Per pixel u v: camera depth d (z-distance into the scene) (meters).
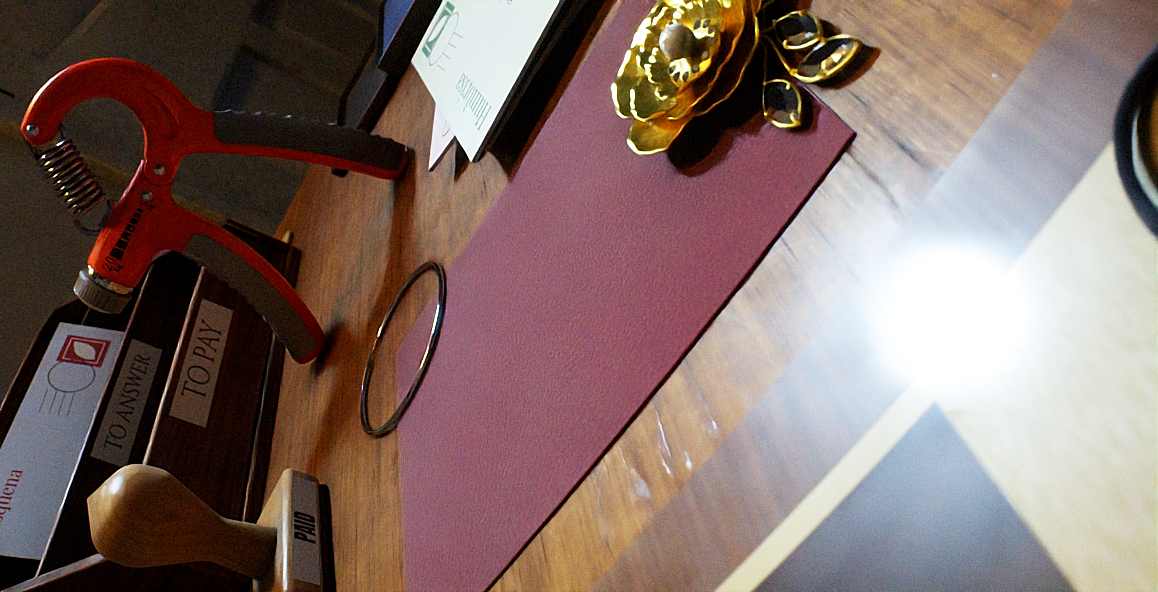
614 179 0.211
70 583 0.317
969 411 0.101
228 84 1.131
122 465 0.390
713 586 0.124
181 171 0.886
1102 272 0.093
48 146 0.774
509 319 0.227
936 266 0.116
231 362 0.427
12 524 0.371
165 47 1.097
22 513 0.377
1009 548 0.088
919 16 0.141
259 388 0.424
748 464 0.130
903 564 0.099
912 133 0.131
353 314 0.365
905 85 0.137
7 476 0.392
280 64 1.276
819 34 0.158
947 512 0.097
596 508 0.159
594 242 0.205
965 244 0.113
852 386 0.119
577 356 0.189
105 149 0.812
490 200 0.281
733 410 0.139
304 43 1.404
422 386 0.260
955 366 0.106
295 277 0.508
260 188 0.948
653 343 0.166
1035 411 0.093
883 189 0.132
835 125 0.147
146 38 1.087
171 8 1.206
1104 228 0.095
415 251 0.327
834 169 0.144
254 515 0.357
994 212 0.111
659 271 0.176
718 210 0.167
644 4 0.240
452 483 0.214
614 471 0.160
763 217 0.154
